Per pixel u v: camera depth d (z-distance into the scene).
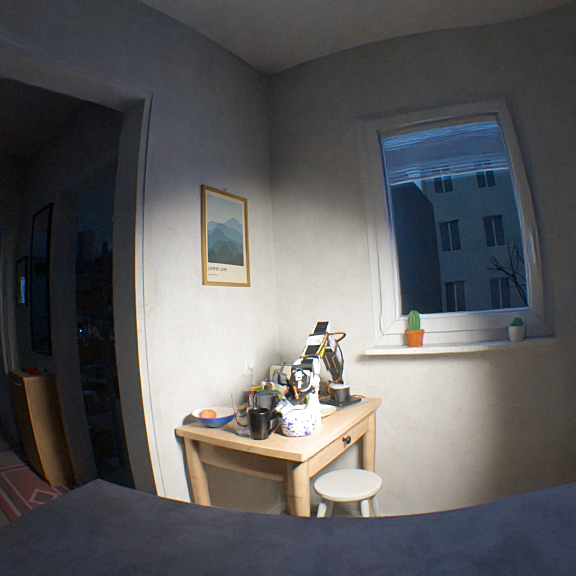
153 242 1.445
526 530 0.431
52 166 2.360
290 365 1.905
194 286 1.623
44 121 2.256
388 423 1.787
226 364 1.752
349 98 1.952
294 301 2.095
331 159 2.003
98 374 5.568
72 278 2.272
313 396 1.426
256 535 0.586
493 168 1.549
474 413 1.564
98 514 0.591
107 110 1.951
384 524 0.589
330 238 1.994
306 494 1.166
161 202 1.491
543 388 1.388
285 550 0.529
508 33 1.423
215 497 1.567
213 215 1.750
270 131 2.222
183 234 1.589
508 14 1.362
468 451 1.558
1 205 2.561
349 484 1.448
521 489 1.368
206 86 1.758
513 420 1.454
